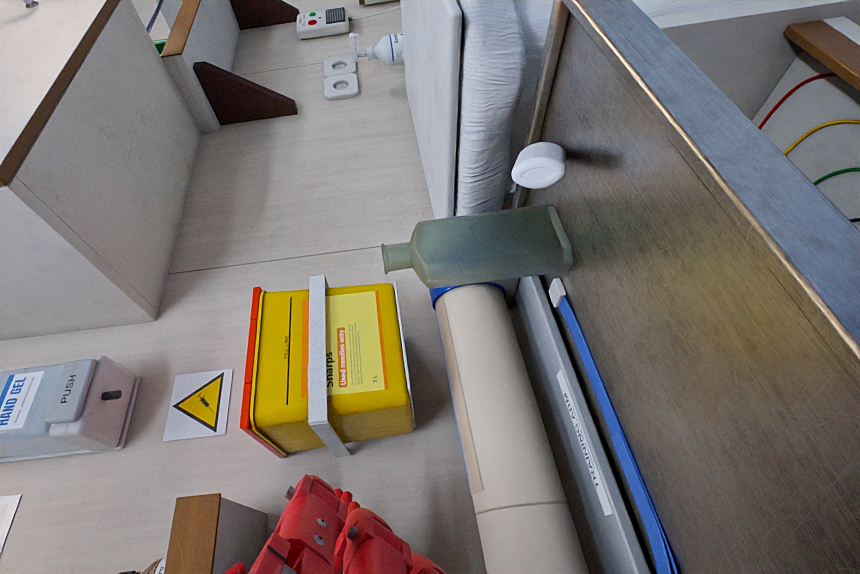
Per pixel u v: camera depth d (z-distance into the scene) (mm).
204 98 1004
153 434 641
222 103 1034
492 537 414
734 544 255
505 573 394
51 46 663
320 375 497
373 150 963
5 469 635
